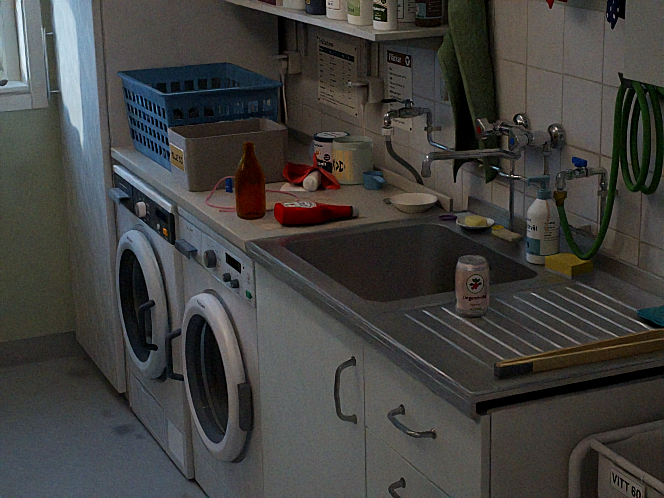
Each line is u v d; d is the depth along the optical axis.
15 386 4.917
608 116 2.967
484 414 2.395
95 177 4.541
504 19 3.306
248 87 4.010
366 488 2.908
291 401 3.250
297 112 4.590
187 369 3.883
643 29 2.236
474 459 2.432
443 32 3.459
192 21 4.429
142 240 4.131
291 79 4.600
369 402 2.826
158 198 3.979
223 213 3.589
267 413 3.419
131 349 4.348
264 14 4.520
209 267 3.635
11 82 4.928
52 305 5.117
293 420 3.255
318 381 3.073
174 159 3.886
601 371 2.468
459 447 2.480
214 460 3.901
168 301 4.081
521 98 3.282
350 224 3.458
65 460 4.311
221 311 3.600
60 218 5.048
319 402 3.084
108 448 4.390
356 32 3.482
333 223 3.471
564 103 3.116
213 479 3.946
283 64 4.489
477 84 3.356
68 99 4.750
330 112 4.337
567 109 3.108
